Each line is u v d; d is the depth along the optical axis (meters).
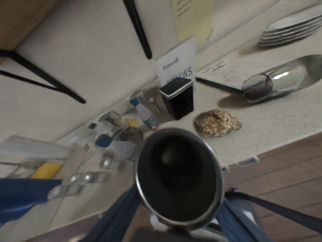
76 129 0.582
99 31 0.315
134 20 0.315
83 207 0.258
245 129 0.196
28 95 0.398
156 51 0.407
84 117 0.567
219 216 0.052
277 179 0.609
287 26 0.283
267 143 0.163
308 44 0.269
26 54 0.308
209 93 0.332
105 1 0.273
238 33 0.413
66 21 0.281
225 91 0.301
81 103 0.493
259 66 0.279
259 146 0.166
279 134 0.164
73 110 0.511
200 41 0.425
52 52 0.321
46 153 0.464
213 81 0.342
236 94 0.271
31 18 0.243
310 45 0.263
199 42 0.427
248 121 0.204
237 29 0.401
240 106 0.238
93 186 0.295
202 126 0.233
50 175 0.457
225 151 0.186
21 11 0.216
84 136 0.647
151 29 0.348
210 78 0.365
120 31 0.329
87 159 0.311
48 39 0.297
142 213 0.841
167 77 0.307
